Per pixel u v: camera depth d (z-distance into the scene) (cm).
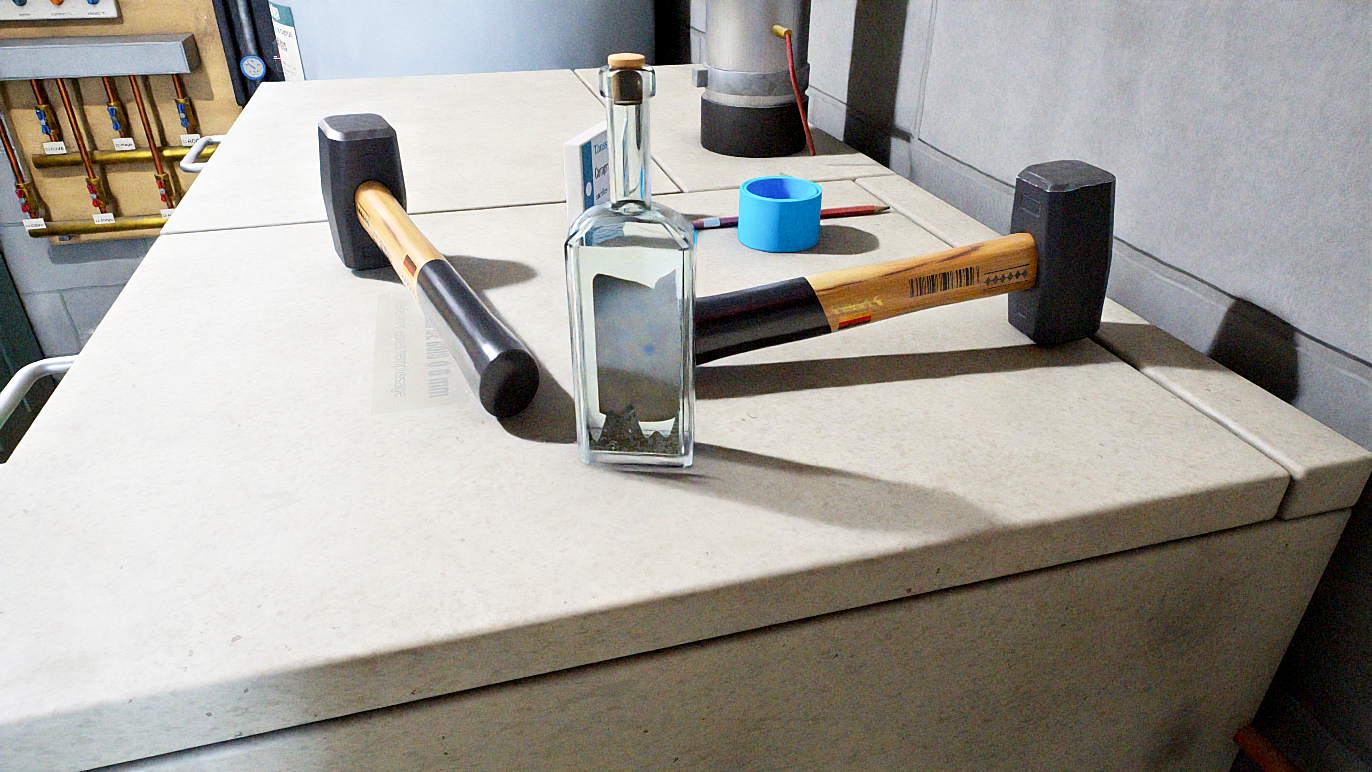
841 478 41.0
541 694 34.8
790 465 41.9
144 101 232.7
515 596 34.1
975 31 75.0
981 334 54.3
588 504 39.2
